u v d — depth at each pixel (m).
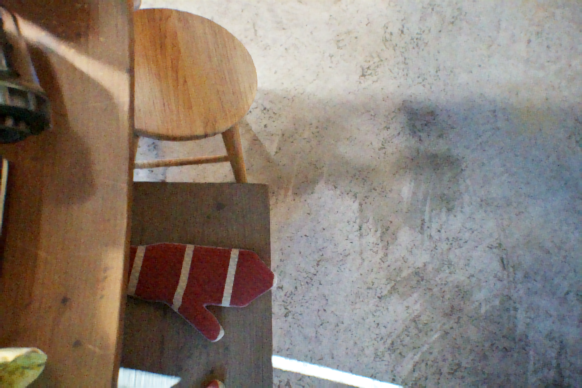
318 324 1.179
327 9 1.379
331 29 1.368
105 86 0.441
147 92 0.769
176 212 0.725
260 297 0.724
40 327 0.389
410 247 1.274
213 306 0.707
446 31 1.446
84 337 0.393
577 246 1.377
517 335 1.281
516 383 1.252
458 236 1.311
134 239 0.705
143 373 0.671
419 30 1.428
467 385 1.225
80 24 0.449
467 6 1.478
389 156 1.321
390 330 1.214
